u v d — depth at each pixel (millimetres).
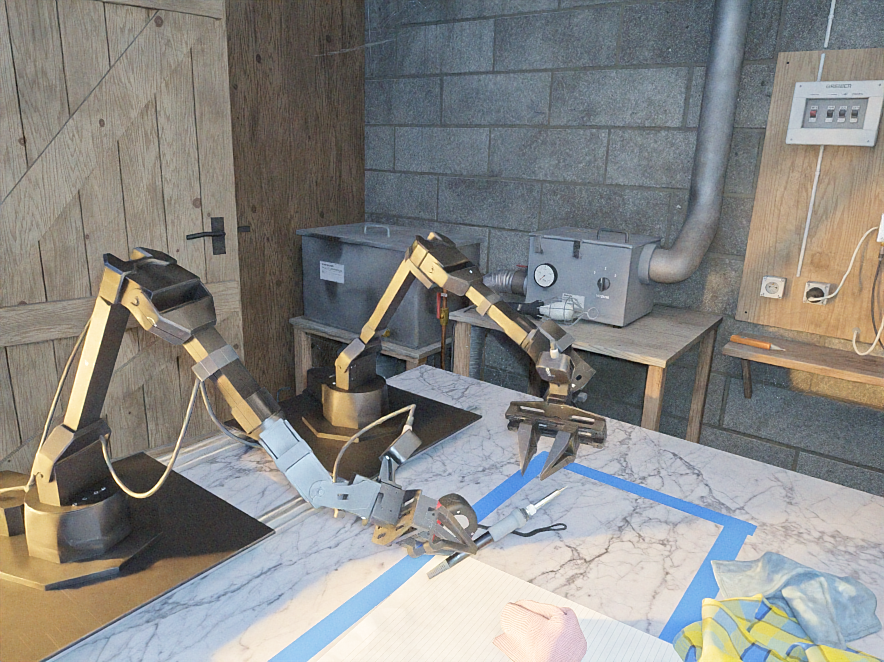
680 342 1806
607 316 1919
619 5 2118
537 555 951
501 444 1304
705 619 775
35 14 1639
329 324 2482
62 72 1708
